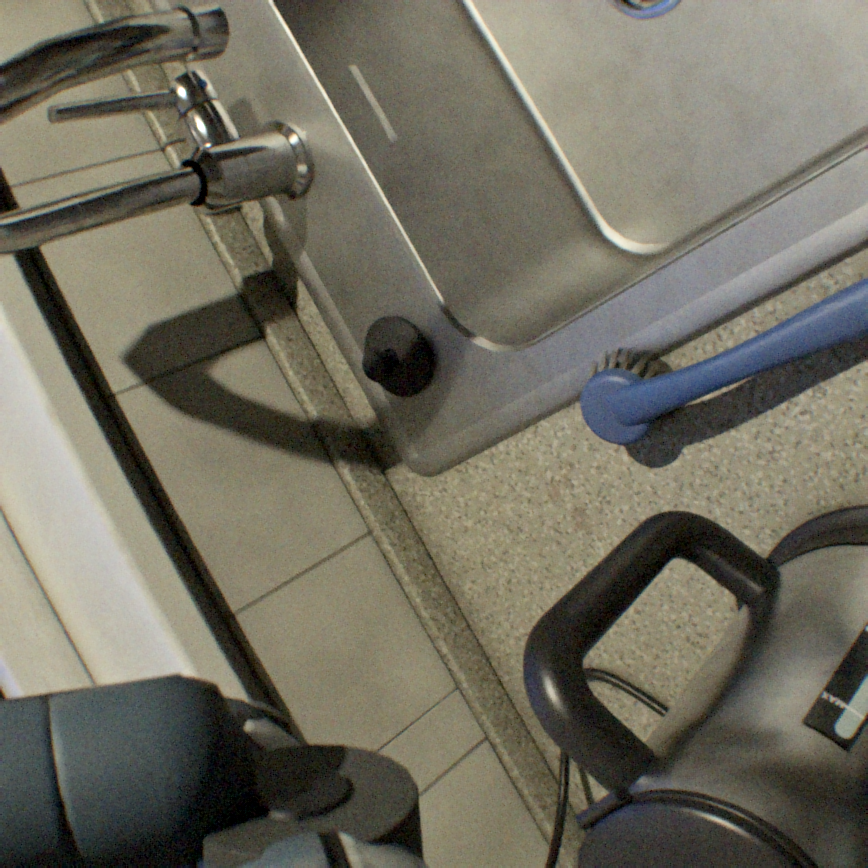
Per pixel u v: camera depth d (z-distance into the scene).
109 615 0.641
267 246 0.752
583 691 0.424
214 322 0.719
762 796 0.375
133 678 0.651
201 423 0.686
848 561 0.490
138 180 0.618
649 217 0.748
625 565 0.478
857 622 0.448
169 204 0.634
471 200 0.712
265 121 0.707
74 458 0.605
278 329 0.741
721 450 0.580
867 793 0.381
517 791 0.739
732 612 0.611
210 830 0.080
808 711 0.404
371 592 0.723
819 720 0.400
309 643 0.680
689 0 0.668
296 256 0.731
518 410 0.656
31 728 0.077
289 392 0.738
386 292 0.692
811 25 0.623
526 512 0.686
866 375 0.510
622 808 0.399
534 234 0.736
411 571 0.740
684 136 0.708
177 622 0.610
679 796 0.385
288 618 0.677
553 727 0.422
